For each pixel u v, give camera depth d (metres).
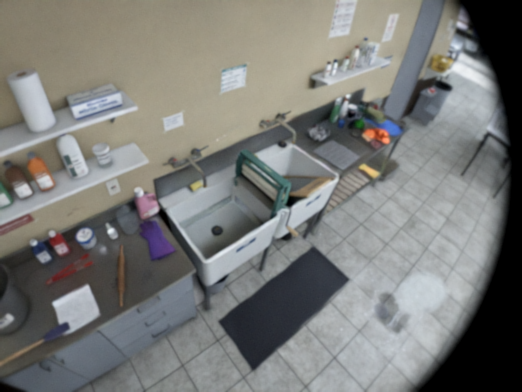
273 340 1.968
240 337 1.992
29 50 0.976
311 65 2.071
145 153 1.618
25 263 1.501
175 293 1.589
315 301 2.185
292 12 1.644
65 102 1.179
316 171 2.241
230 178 2.072
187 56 1.409
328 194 2.142
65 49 1.055
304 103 2.319
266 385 1.741
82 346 1.330
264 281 2.340
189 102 1.592
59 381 1.426
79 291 1.370
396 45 2.764
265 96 1.963
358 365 1.793
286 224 1.811
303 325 2.047
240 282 2.338
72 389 1.598
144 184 1.760
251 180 1.937
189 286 1.647
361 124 2.385
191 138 1.770
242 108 1.892
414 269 2.351
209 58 1.496
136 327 1.561
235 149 2.098
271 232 1.862
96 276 1.455
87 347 1.367
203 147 1.888
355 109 2.697
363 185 2.850
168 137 1.651
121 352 1.669
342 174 2.080
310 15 1.749
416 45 3.117
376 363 1.788
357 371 1.762
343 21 1.988
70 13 0.988
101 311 1.311
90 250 1.579
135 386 1.739
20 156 1.188
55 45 1.023
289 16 1.650
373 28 2.296
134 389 1.724
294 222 2.046
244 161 1.951
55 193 1.223
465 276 2.231
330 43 2.052
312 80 2.194
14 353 1.126
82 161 1.263
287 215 1.848
